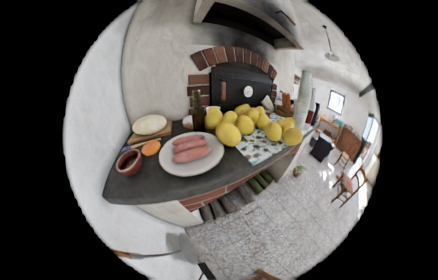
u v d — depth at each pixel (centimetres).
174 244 26.9
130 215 14.7
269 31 32.2
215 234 59.1
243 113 43.2
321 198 65.2
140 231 13.2
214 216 77.2
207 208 80.7
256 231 59.1
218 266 23.5
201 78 44.6
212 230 63.1
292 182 108.1
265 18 15.1
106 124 16.6
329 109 189.3
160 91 39.1
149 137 32.6
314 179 100.4
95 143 9.6
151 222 25.0
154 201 14.9
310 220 46.3
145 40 17.8
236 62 47.7
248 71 51.7
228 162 24.7
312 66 163.8
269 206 83.9
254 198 96.7
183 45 30.6
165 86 39.1
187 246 27.6
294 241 32.1
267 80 60.7
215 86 49.1
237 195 102.2
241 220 73.3
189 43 31.1
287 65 63.9
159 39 22.0
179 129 41.2
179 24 20.5
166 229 33.3
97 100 9.2
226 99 56.2
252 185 108.3
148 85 34.0
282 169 101.7
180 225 52.7
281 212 72.9
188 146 25.8
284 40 35.9
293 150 65.1
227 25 29.6
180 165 21.8
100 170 9.8
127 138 33.4
